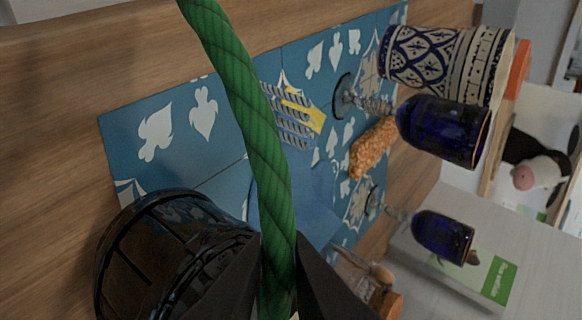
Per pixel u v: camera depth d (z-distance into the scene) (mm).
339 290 89
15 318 179
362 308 83
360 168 439
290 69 300
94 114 184
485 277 604
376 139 454
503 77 403
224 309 82
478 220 770
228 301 85
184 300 164
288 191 108
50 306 191
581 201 1900
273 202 105
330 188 414
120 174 203
